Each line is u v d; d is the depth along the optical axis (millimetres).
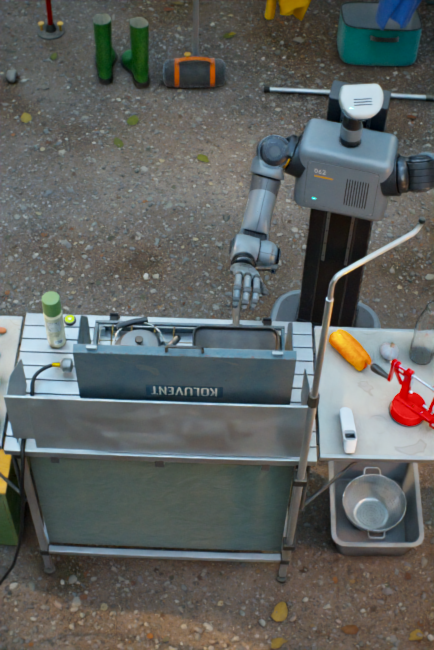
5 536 3501
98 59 5058
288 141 3099
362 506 3703
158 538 3371
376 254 2342
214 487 3108
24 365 3087
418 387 3075
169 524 3294
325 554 3607
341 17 5226
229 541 3377
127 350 2609
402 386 2950
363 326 3924
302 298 3822
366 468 3699
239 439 2839
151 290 4330
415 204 4708
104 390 2740
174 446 2872
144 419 2773
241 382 2696
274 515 3236
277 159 3082
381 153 3035
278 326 3088
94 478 3083
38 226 4547
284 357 2611
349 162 3030
